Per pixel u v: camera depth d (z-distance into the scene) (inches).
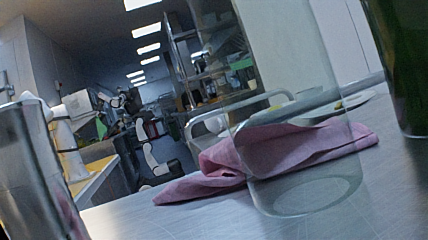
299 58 52.44
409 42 28.75
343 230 5.37
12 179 6.14
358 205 6.10
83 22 172.88
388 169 7.27
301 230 5.97
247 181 10.25
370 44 34.67
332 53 42.79
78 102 157.60
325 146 11.00
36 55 134.32
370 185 6.81
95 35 206.33
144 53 329.67
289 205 7.41
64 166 65.16
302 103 22.45
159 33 269.71
